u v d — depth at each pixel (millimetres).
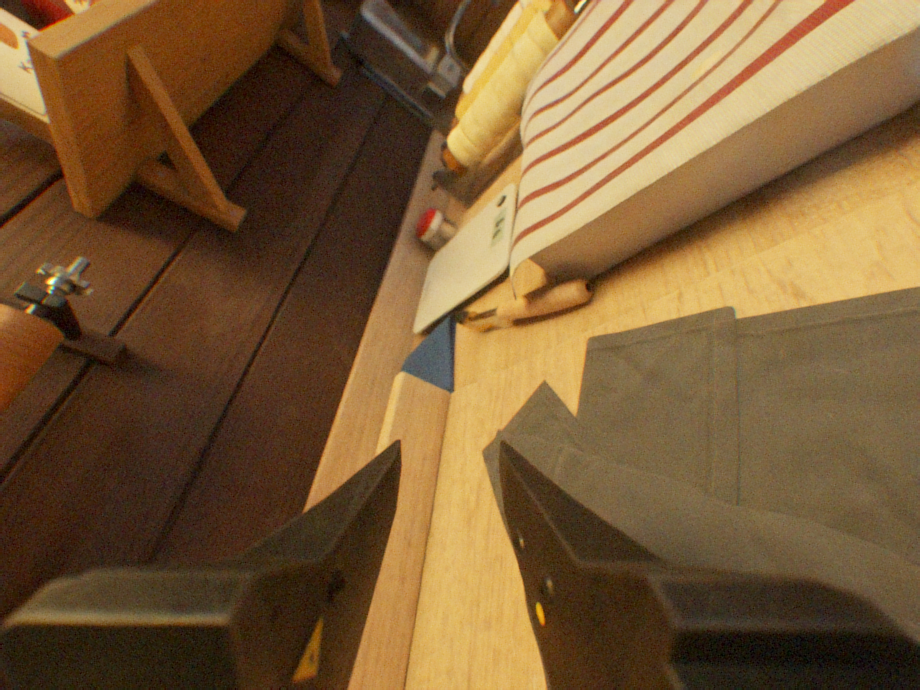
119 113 367
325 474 447
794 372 154
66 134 327
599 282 301
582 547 68
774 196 212
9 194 386
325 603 66
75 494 335
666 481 168
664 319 217
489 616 229
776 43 172
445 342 475
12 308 278
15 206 385
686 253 245
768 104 163
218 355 444
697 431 174
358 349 559
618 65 331
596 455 211
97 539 333
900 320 134
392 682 258
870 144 184
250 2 515
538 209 305
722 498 155
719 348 182
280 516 421
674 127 209
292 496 436
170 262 456
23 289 290
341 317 562
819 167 198
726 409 167
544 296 312
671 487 164
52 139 353
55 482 331
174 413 399
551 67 420
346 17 859
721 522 140
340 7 860
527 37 467
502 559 240
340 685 75
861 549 109
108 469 354
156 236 453
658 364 205
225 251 495
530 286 384
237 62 570
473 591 248
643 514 165
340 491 88
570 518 77
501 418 302
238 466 415
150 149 455
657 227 254
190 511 377
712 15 251
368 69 822
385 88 836
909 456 119
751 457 153
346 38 813
